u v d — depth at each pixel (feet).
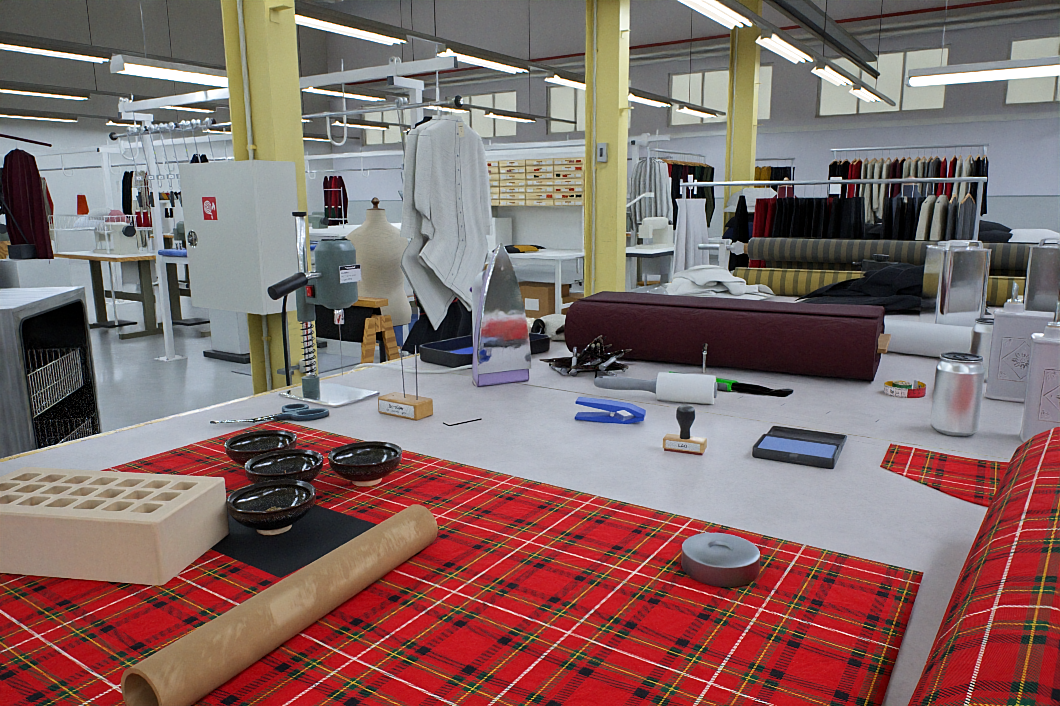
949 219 14.664
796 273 9.091
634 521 2.805
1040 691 1.117
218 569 2.461
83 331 9.116
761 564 2.469
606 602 2.242
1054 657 1.199
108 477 2.689
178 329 24.979
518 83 58.395
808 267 10.657
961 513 2.863
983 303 5.733
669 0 50.761
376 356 20.397
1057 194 40.774
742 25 22.351
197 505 2.519
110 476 2.698
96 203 53.653
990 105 41.776
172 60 30.069
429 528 2.535
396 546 2.384
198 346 22.004
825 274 8.941
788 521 2.806
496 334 4.802
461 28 60.471
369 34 23.841
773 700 1.798
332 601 2.135
